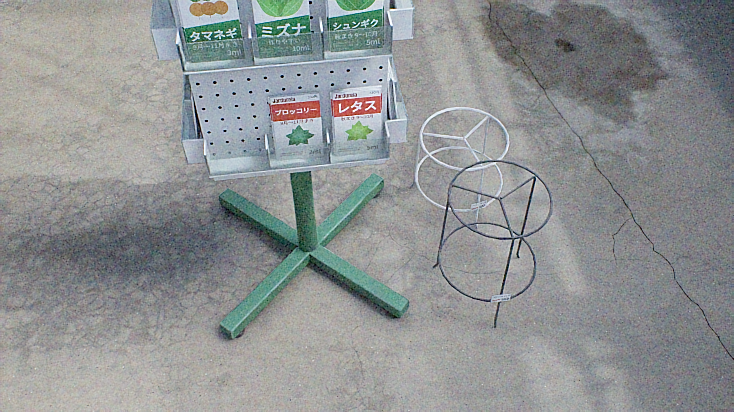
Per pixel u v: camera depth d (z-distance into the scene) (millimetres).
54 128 1967
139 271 1666
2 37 2222
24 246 1710
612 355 1533
